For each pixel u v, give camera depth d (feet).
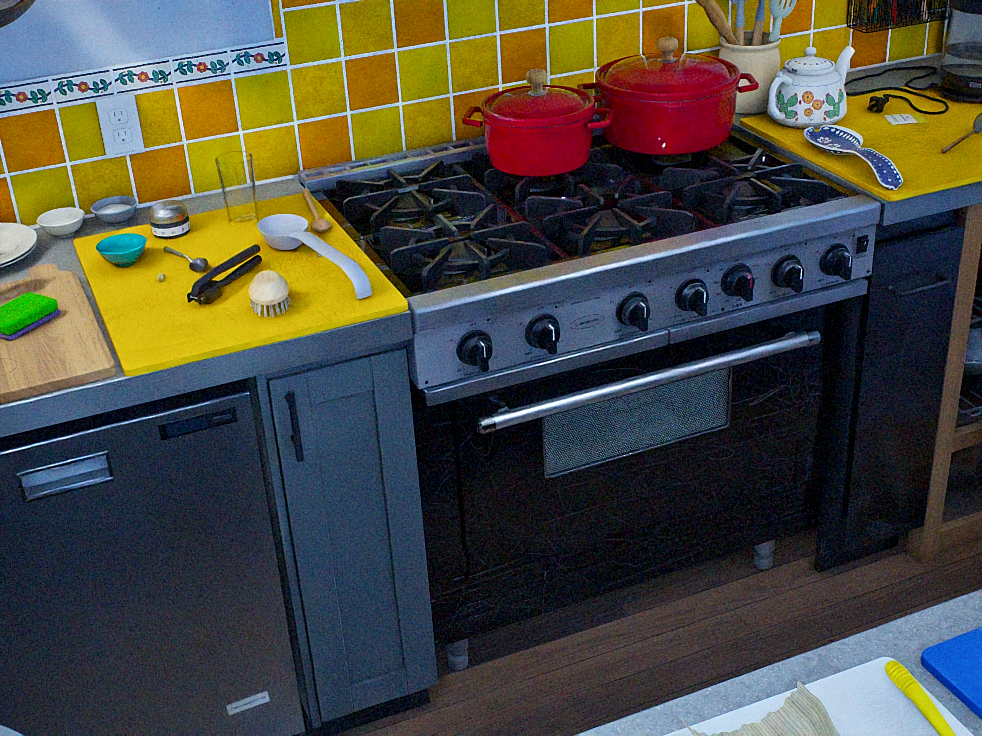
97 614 6.972
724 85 8.307
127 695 7.280
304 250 7.477
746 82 9.132
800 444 8.812
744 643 8.903
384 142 8.798
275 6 8.109
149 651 7.209
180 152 8.278
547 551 8.307
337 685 7.854
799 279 7.619
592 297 7.283
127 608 7.030
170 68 8.028
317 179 8.469
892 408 8.702
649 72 8.425
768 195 7.890
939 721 3.830
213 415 6.719
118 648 7.120
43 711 7.107
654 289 7.429
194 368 6.472
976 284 9.090
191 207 8.274
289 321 6.695
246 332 6.612
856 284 7.998
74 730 7.243
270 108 8.383
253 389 6.910
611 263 7.210
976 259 8.401
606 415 8.305
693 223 7.812
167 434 6.661
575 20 8.961
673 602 9.320
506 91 8.580
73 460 6.517
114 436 6.554
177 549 6.991
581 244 7.425
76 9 7.689
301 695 8.074
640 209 7.739
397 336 6.852
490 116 8.167
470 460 7.747
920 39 10.188
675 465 8.417
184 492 6.854
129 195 8.269
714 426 8.451
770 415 8.555
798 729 3.948
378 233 7.812
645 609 9.270
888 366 8.511
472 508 7.913
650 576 8.858
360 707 8.006
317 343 6.683
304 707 8.078
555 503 8.157
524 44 8.885
